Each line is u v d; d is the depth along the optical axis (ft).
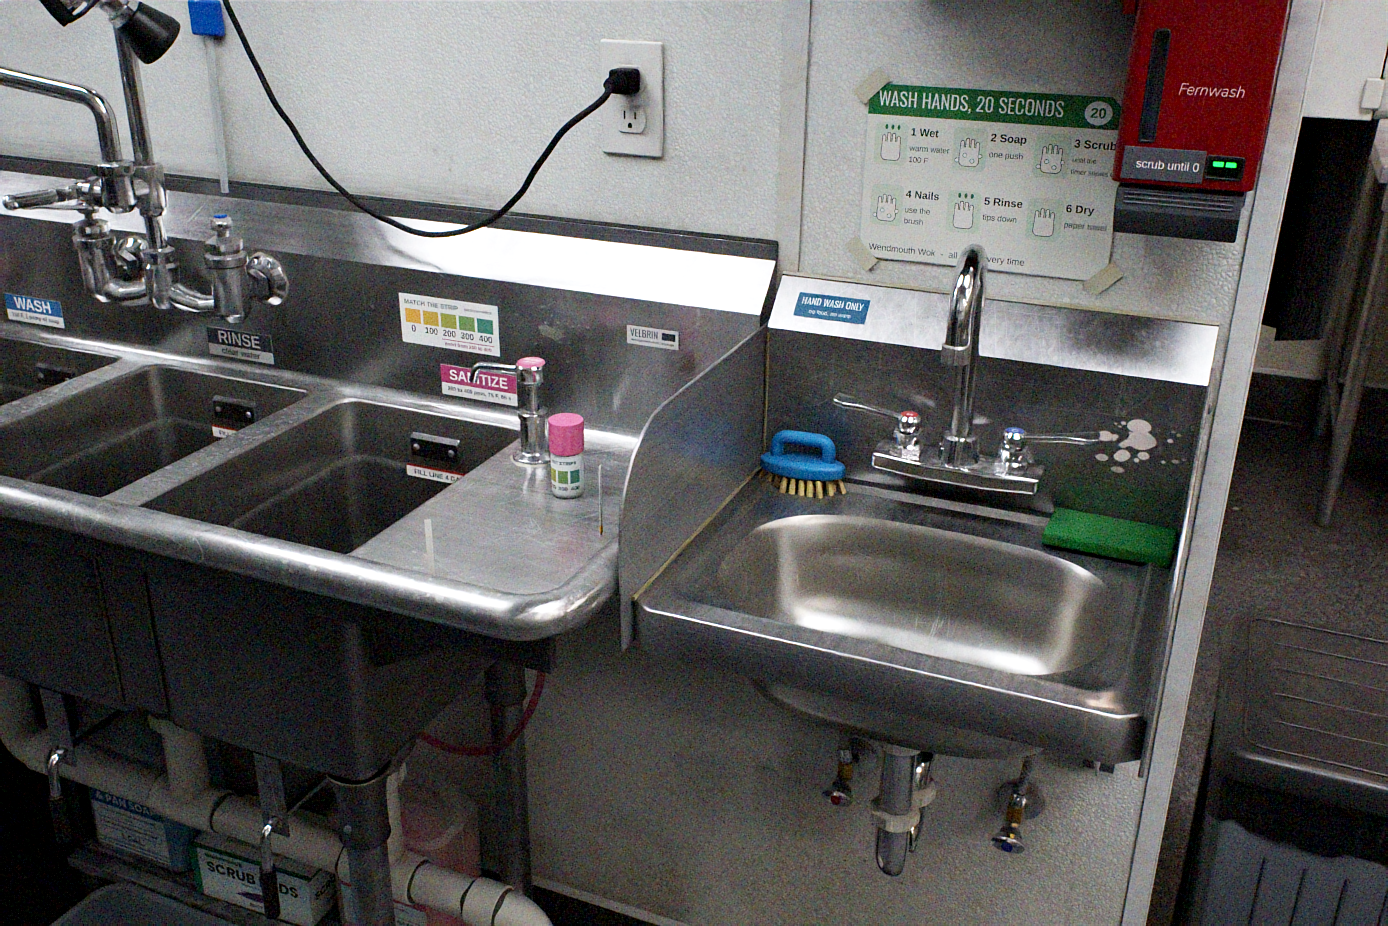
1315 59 4.123
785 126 4.170
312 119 4.907
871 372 4.205
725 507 4.152
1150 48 3.346
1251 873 4.660
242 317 4.900
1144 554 3.811
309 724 4.109
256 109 4.994
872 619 4.191
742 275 4.355
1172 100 3.370
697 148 4.329
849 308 4.232
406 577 3.469
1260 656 5.091
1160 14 3.309
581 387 4.666
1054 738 3.185
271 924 5.862
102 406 5.174
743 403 4.205
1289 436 12.434
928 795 4.278
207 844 5.939
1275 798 4.508
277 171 5.063
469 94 4.599
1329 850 4.499
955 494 4.244
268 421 4.800
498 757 5.195
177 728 5.186
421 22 4.571
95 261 5.051
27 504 3.937
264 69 4.912
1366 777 4.389
